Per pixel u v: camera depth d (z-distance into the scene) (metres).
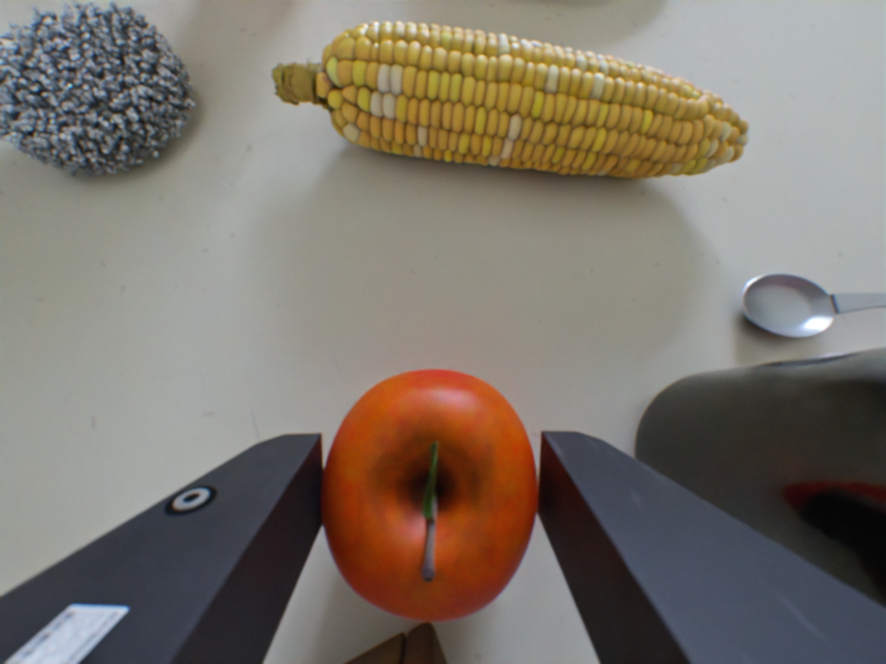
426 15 0.190
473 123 0.130
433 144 0.139
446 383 0.088
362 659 0.108
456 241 0.153
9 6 0.180
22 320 0.136
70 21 0.146
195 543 0.056
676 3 0.201
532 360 0.140
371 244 0.151
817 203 0.167
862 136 0.179
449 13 0.191
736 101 0.182
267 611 0.062
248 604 0.056
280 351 0.137
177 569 0.051
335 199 0.157
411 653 0.101
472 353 0.140
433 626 0.115
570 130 0.131
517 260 0.152
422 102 0.128
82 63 0.145
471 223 0.156
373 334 0.140
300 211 0.154
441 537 0.075
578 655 0.114
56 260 0.143
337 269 0.147
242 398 0.132
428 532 0.071
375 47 0.124
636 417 0.136
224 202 0.154
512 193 0.161
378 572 0.072
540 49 0.131
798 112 0.182
